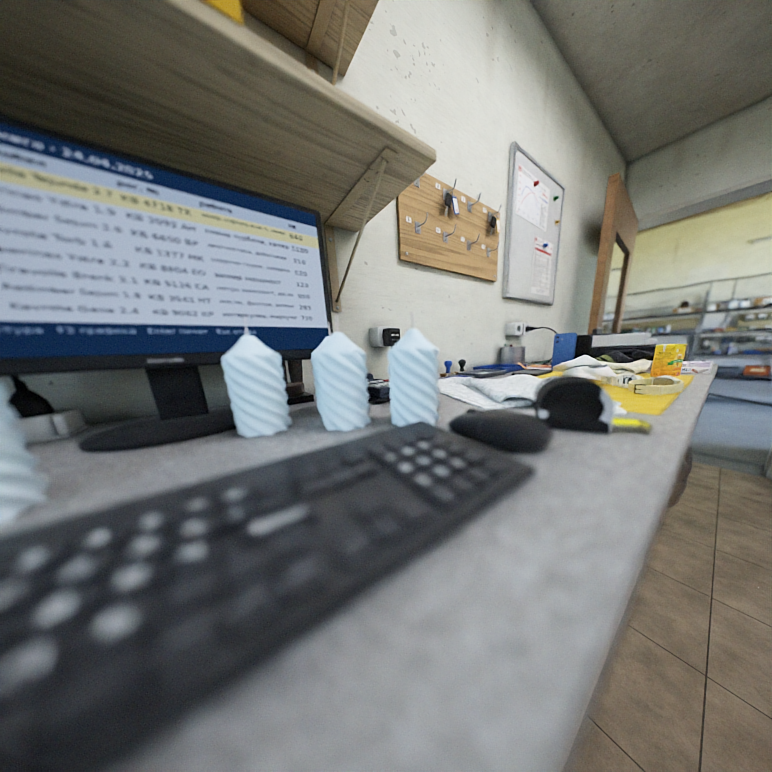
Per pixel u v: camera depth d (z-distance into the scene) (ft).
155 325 1.031
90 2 0.682
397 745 0.211
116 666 0.235
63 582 0.315
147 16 0.715
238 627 0.267
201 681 0.234
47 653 0.245
